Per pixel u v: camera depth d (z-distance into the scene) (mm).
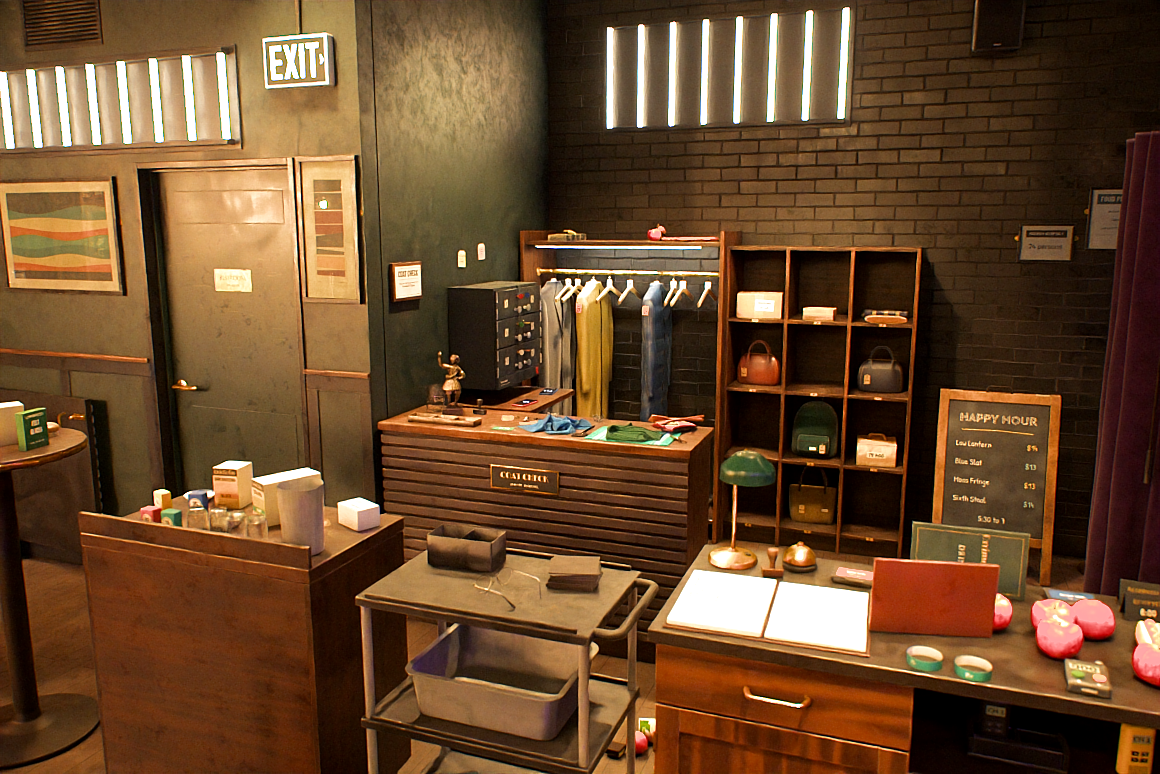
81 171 4232
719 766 1907
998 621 1851
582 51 5296
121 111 4069
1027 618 1942
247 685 2414
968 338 4798
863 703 1763
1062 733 1868
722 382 4876
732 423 5132
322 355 3908
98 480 4437
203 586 2411
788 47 4868
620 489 3530
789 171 4986
